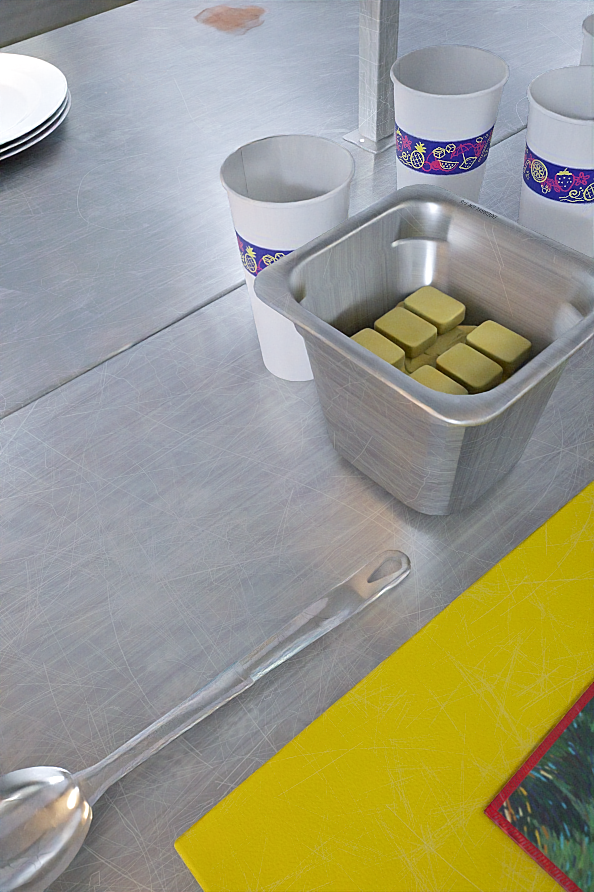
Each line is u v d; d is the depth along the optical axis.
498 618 0.450
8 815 0.408
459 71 0.635
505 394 0.392
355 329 0.541
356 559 0.509
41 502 0.555
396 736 0.409
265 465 0.566
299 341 0.585
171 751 0.433
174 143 0.887
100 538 0.531
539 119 0.558
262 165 0.553
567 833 0.371
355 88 0.952
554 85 0.594
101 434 0.595
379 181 0.810
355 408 0.483
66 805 0.412
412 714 0.416
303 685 0.454
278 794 0.393
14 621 0.493
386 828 0.380
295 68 0.999
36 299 0.711
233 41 1.066
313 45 1.042
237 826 0.384
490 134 0.614
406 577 0.498
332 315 0.517
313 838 0.379
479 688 0.423
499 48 1.004
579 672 0.426
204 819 0.387
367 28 0.777
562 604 0.454
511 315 0.512
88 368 0.648
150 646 0.476
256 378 0.626
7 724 0.449
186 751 0.433
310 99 0.940
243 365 0.637
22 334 0.679
